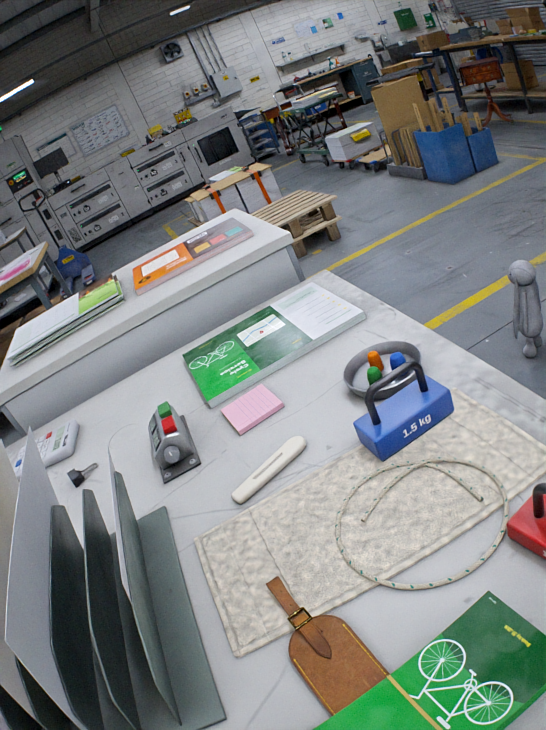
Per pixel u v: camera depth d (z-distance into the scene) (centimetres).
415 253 289.1
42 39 746.8
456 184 360.4
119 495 51.1
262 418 73.3
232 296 109.0
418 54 567.8
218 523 59.7
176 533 60.9
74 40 769.1
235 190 415.8
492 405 57.5
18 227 694.4
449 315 223.2
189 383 91.4
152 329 106.0
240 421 74.0
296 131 938.9
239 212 140.4
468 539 44.7
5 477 51.4
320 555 49.8
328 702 36.1
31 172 670.5
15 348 110.9
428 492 50.8
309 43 906.8
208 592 51.5
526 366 176.1
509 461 49.5
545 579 37.7
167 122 889.2
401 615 41.1
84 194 711.4
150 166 727.5
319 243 363.2
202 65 860.7
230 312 110.3
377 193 411.0
